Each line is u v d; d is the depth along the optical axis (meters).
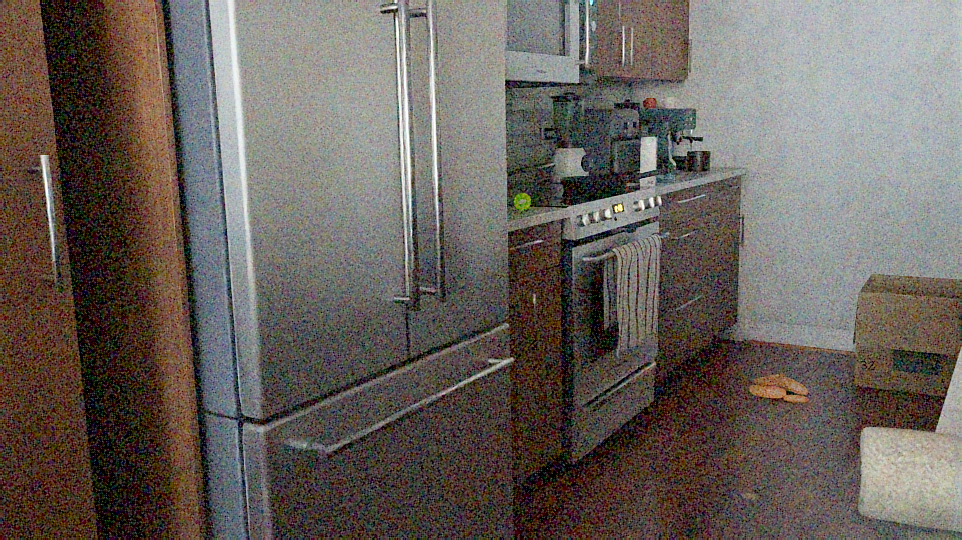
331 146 1.553
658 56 4.141
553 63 3.096
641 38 3.947
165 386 1.524
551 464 2.917
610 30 3.654
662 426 3.374
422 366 1.843
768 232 4.436
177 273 1.459
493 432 2.120
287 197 1.469
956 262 4.016
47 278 1.285
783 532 2.513
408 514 1.838
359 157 1.621
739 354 4.347
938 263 4.055
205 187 1.437
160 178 1.443
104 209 1.534
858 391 3.744
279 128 1.443
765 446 3.154
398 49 1.704
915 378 3.697
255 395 1.454
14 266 1.263
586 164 3.645
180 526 1.563
